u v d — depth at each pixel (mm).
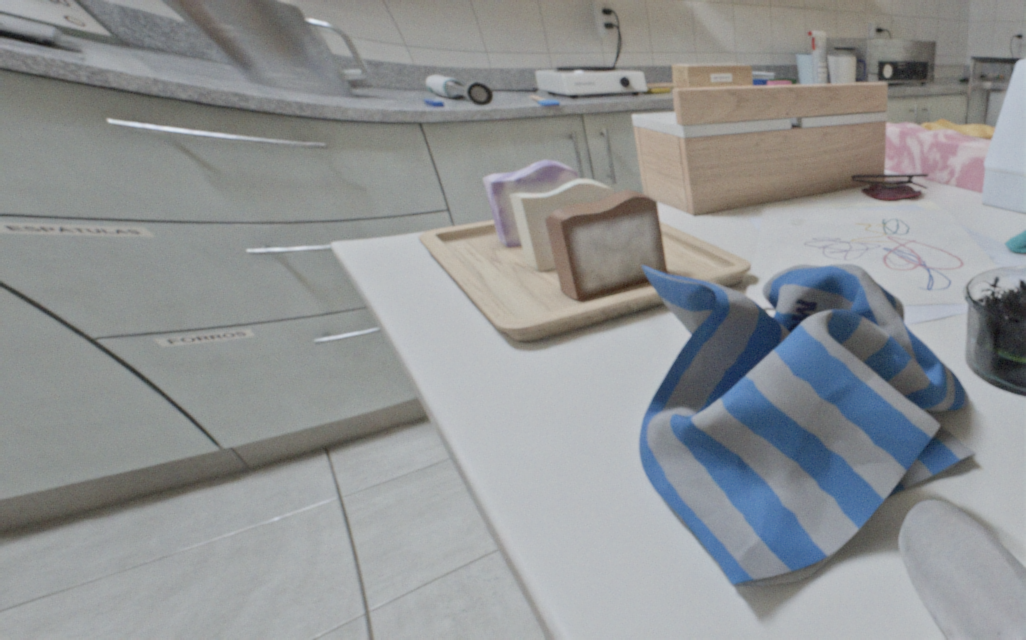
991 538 193
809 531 226
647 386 329
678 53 2462
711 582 212
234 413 1465
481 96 1579
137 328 1364
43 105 1259
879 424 217
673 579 213
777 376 229
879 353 260
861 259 528
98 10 1636
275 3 1422
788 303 306
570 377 335
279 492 1490
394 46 1852
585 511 241
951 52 3634
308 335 1476
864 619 200
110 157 1290
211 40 1427
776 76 2806
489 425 291
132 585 1312
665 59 2433
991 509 250
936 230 621
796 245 560
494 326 390
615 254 425
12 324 1319
